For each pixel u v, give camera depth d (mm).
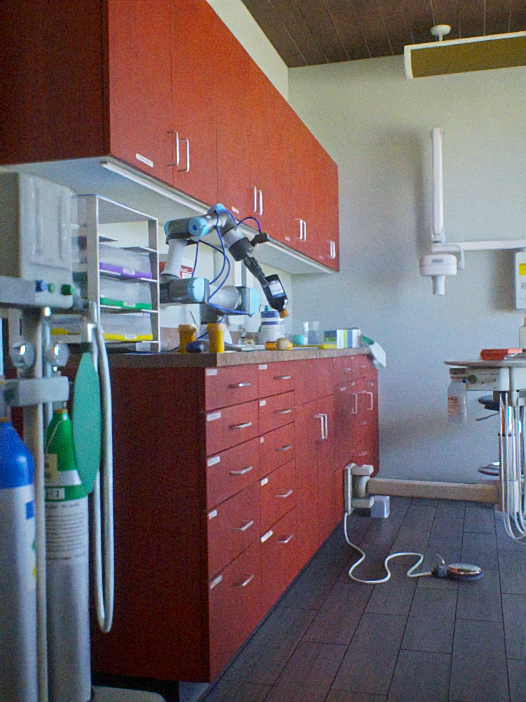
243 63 3022
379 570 3118
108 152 1919
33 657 1476
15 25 1987
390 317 4960
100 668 1936
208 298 2337
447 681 2079
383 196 4965
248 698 1998
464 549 3417
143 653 1903
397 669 2161
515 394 3118
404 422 4941
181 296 2331
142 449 1899
